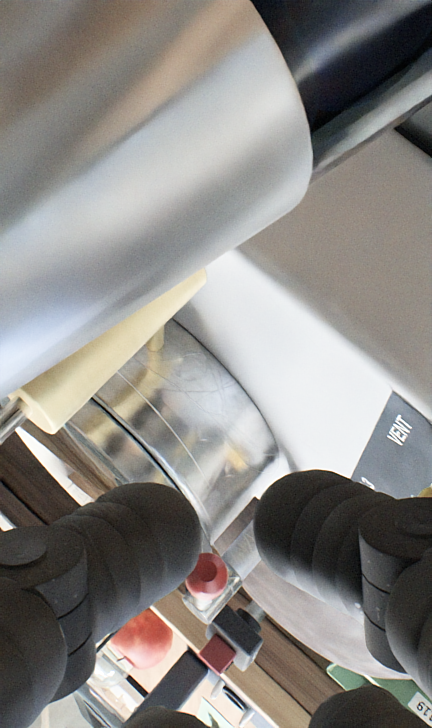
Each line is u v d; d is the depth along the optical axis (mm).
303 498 161
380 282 418
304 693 1140
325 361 429
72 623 146
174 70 104
